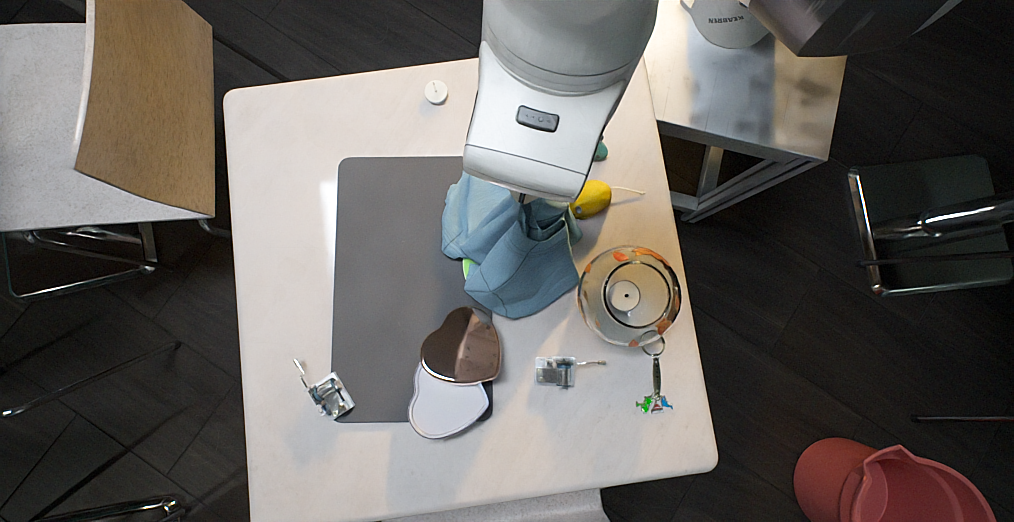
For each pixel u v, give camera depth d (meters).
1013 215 1.136
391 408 0.569
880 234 1.352
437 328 0.581
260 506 0.558
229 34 1.446
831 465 1.187
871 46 0.201
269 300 0.588
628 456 0.567
